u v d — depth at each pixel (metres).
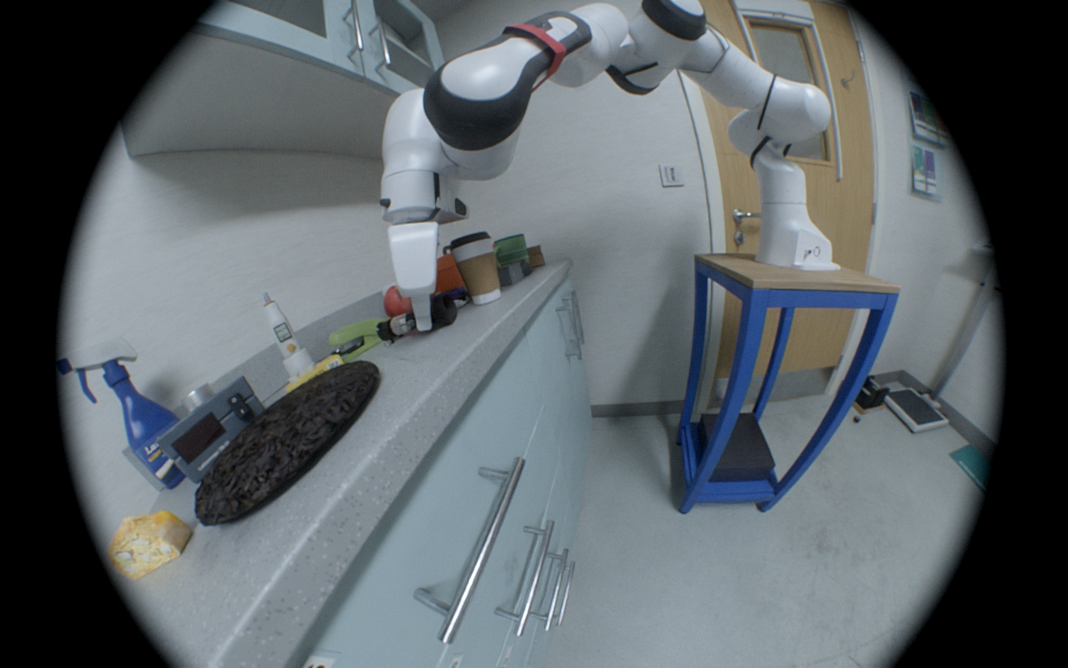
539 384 0.399
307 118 0.192
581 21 0.090
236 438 0.090
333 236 0.412
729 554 0.433
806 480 0.465
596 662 0.294
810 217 0.414
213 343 0.175
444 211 0.237
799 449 0.582
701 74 0.159
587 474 0.950
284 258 0.302
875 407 0.407
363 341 0.316
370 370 0.158
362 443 0.097
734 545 0.449
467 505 0.180
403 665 0.062
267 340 0.281
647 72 0.178
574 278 0.907
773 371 0.567
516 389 0.304
